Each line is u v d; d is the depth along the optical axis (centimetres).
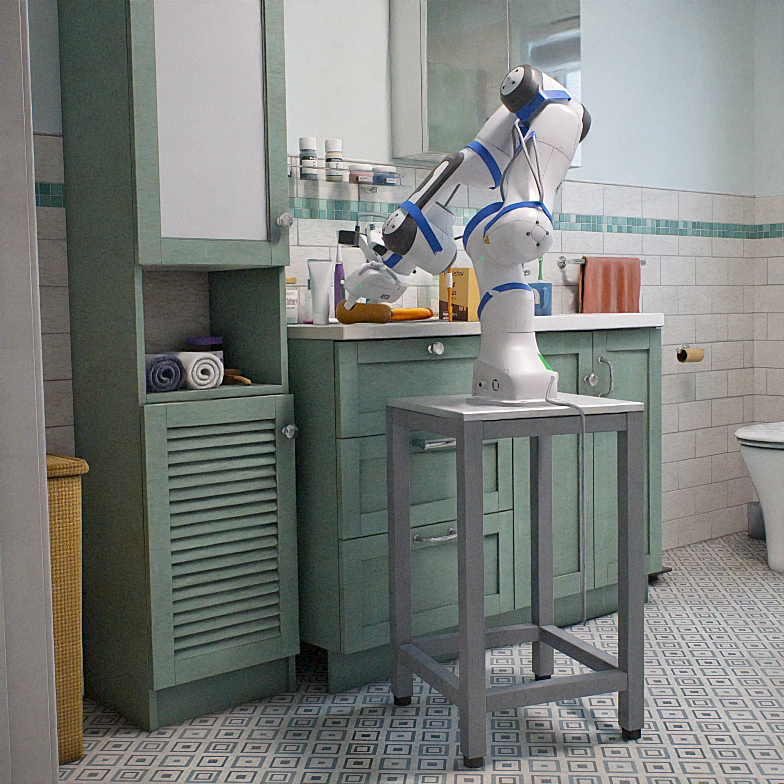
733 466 426.1
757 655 280.3
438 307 314.5
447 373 270.1
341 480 250.0
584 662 241.9
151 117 228.0
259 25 244.5
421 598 267.9
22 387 105.2
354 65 303.1
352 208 303.8
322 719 241.9
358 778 211.2
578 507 302.7
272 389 252.3
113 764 219.8
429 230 247.5
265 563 251.6
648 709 244.4
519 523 287.4
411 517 263.6
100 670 252.4
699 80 402.9
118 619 244.2
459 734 232.0
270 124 246.5
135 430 233.0
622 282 365.6
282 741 229.9
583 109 243.7
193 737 233.0
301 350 258.2
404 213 246.6
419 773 212.9
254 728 237.4
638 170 382.9
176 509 236.1
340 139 301.2
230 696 249.9
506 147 246.8
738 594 339.0
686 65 397.6
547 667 261.4
